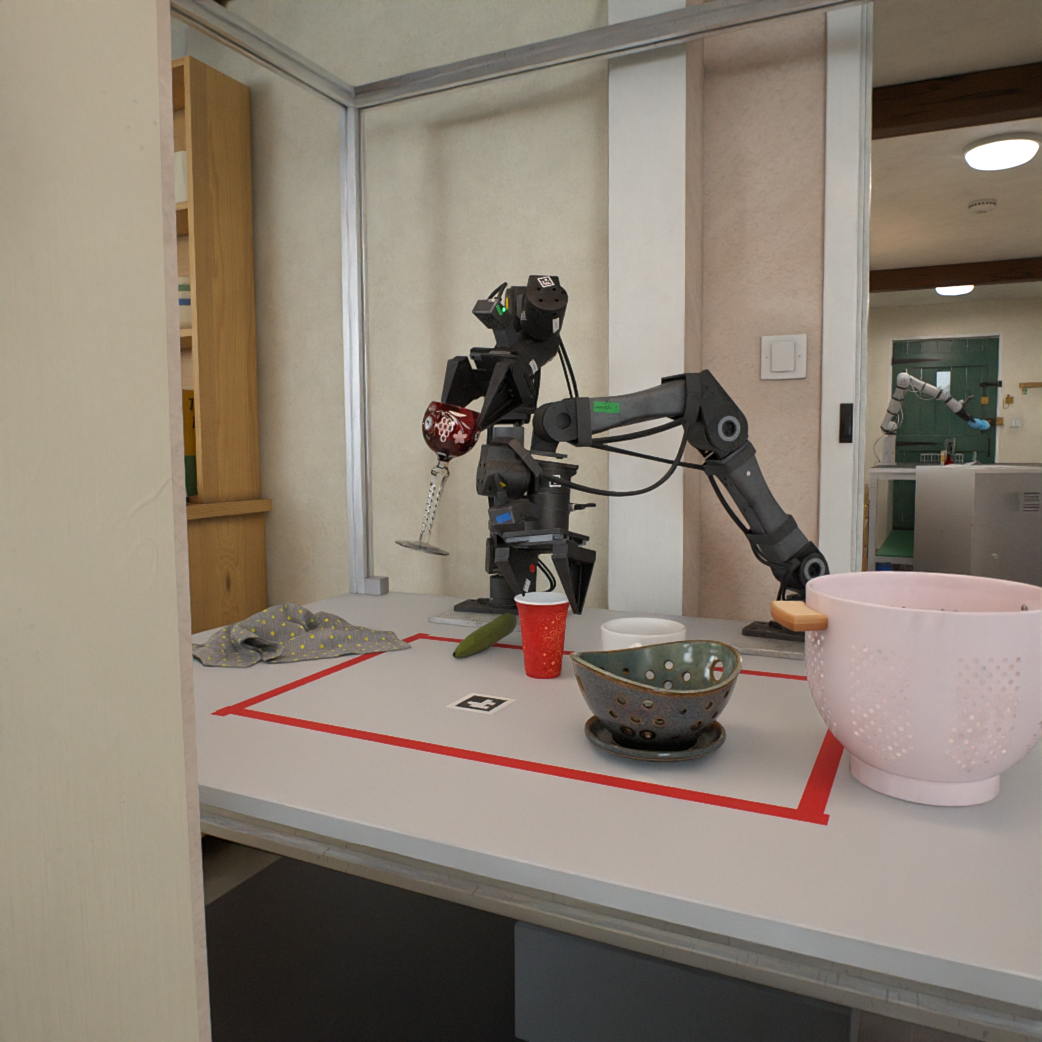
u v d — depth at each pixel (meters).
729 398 1.203
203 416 1.981
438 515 1.968
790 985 0.565
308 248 2.068
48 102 0.389
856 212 1.523
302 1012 1.169
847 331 1.546
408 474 1.995
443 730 0.934
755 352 1.633
